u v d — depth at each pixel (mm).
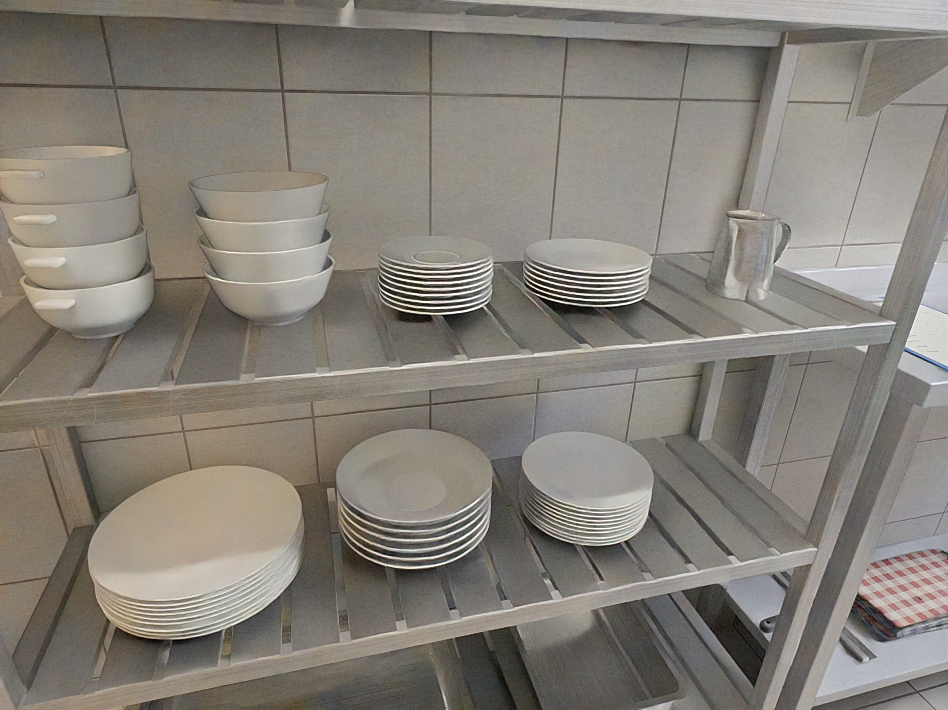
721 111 966
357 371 607
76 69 727
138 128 768
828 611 1058
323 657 755
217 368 601
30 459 906
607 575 869
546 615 832
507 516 982
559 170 936
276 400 596
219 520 849
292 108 804
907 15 603
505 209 939
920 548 1543
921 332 1003
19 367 605
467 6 702
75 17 706
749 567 907
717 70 936
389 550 827
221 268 650
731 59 935
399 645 782
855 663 1229
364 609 803
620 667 1183
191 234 836
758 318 770
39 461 911
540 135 906
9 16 690
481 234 946
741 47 931
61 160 559
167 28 733
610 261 814
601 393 1137
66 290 605
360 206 880
